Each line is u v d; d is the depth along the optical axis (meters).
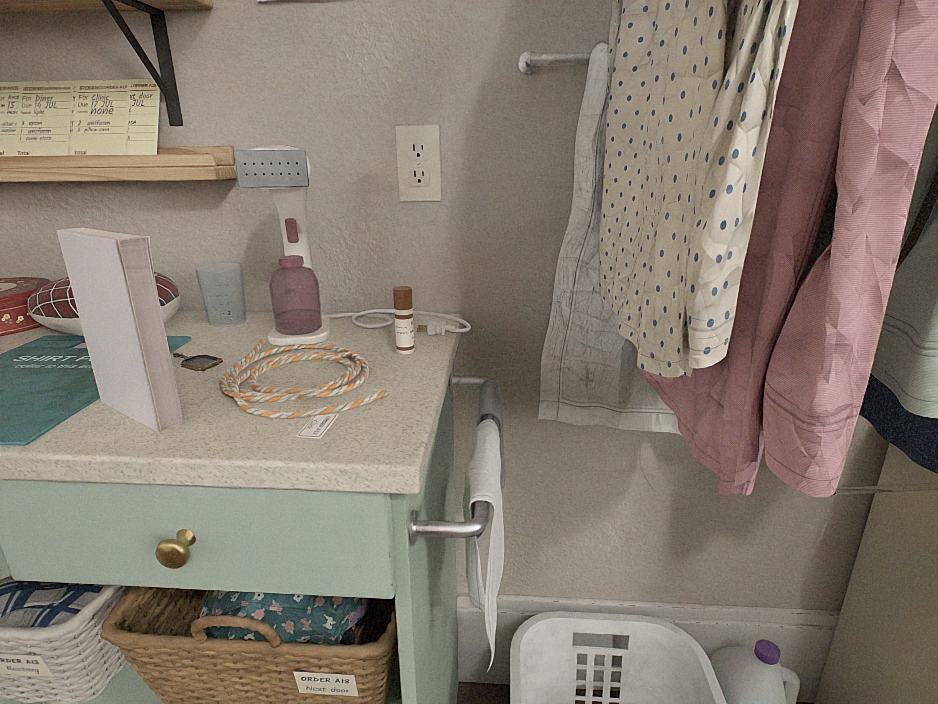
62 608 0.809
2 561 0.569
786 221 0.407
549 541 1.107
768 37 0.321
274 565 0.536
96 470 0.504
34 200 0.943
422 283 0.943
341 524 0.513
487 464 0.646
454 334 0.827
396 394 0.622
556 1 0.785
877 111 0.330
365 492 0.499
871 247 0.363
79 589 0.856
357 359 0.702
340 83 0.844
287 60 0.838
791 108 0.407
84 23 0.841
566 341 0.887
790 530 1.056
